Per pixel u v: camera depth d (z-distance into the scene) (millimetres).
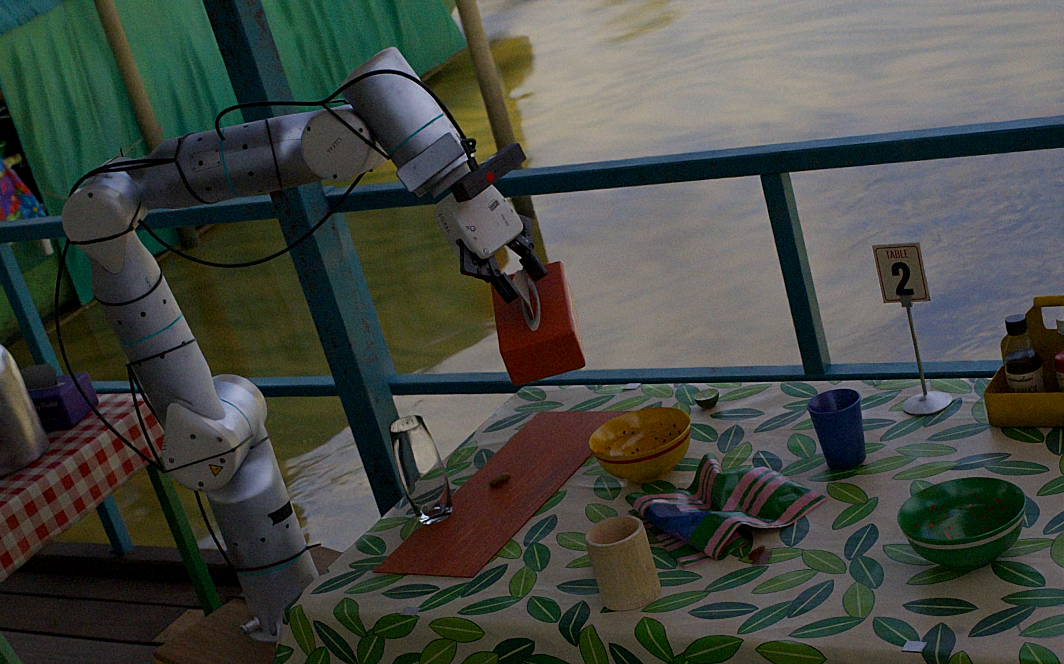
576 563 2558
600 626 2386
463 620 2505
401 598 2611
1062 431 2506
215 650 3045
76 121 8856
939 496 2330
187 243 9424
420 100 2524
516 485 2831
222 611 3167
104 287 2716
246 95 3634
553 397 3108
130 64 9049
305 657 2704
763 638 2251
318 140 2543
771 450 2702
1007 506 2290
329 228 3773
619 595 2393
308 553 3023
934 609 2202
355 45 10500
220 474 2819
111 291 2716
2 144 8663
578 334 2603
